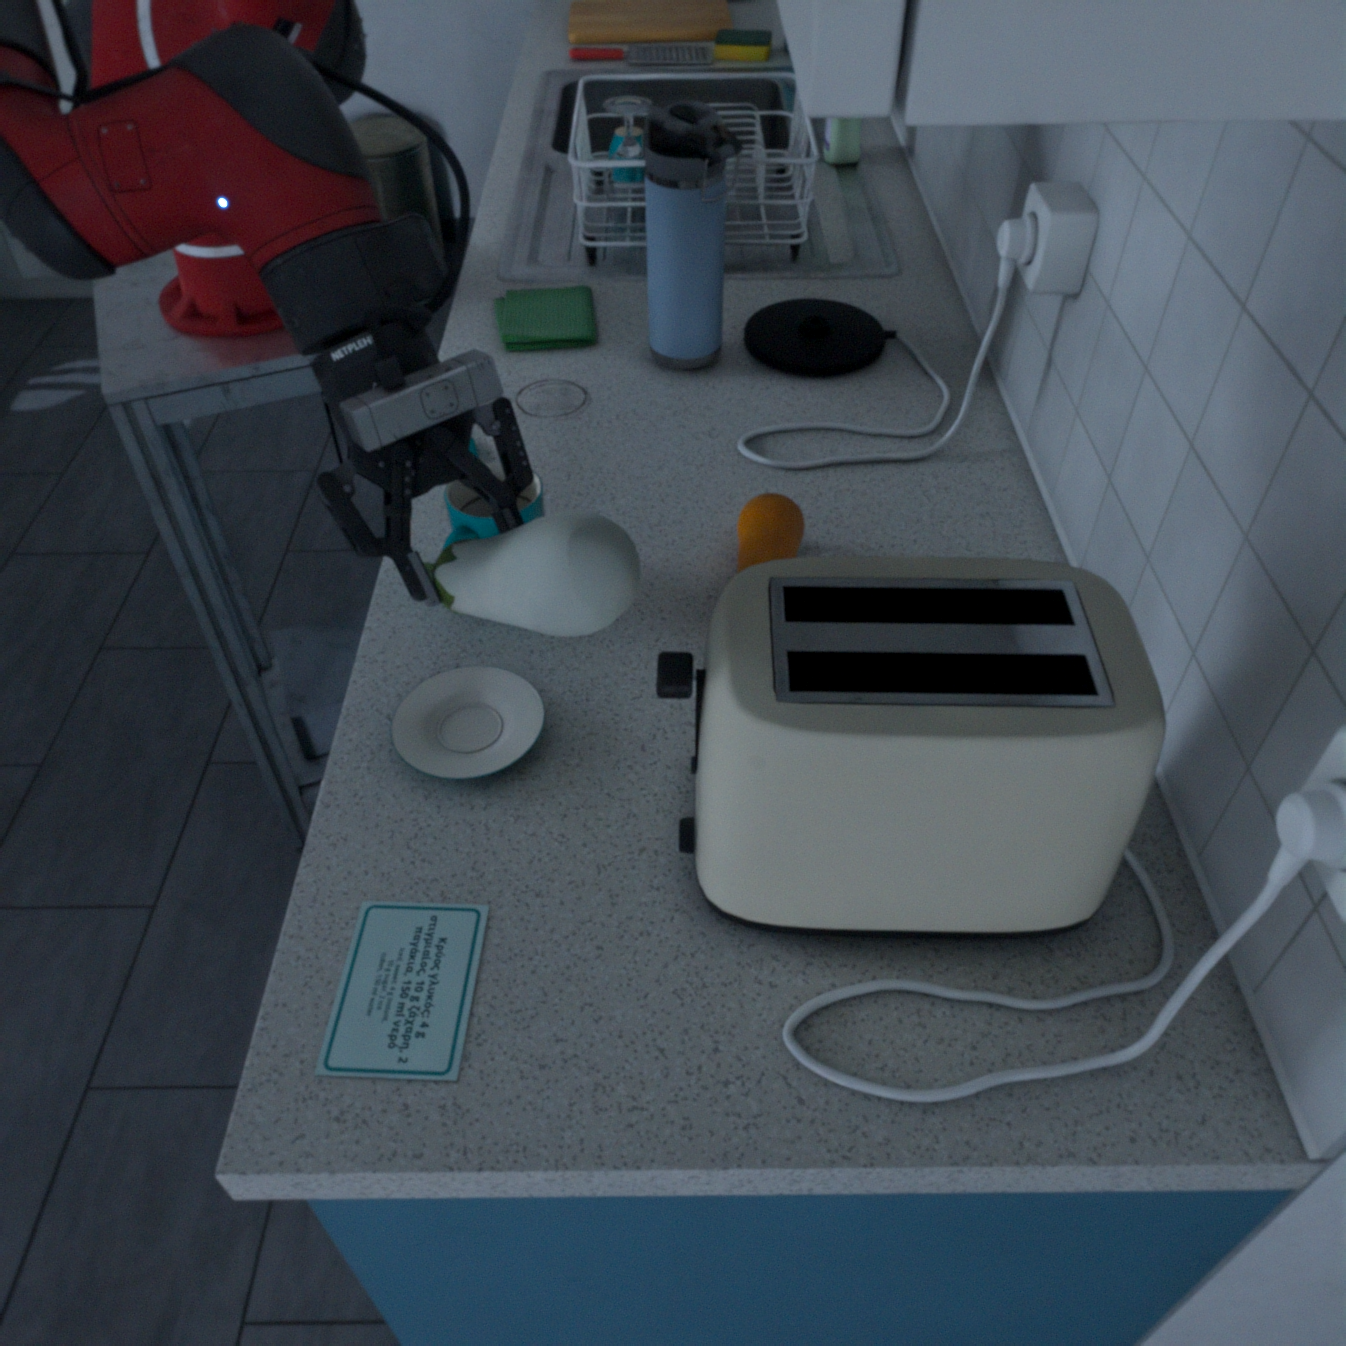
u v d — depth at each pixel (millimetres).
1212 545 728
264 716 1631
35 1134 1538
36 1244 1438
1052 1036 671
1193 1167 620
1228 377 705
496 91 3206
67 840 1889
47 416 2818
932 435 1123
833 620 693
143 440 1296
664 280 1139
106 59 1075
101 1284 1404
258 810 1930
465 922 730
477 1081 655
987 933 704
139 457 1301
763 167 1436
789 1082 653
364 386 672
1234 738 703
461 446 714
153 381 1252
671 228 1097
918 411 1154
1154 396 813
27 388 2914
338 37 1049
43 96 658
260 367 1284
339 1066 661
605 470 1087
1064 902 684
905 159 1625
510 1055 666
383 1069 660
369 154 3036
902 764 598
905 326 1280
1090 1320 831
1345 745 519
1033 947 714
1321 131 602
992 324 1016
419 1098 648
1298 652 630
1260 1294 785
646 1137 631
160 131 623
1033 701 604
